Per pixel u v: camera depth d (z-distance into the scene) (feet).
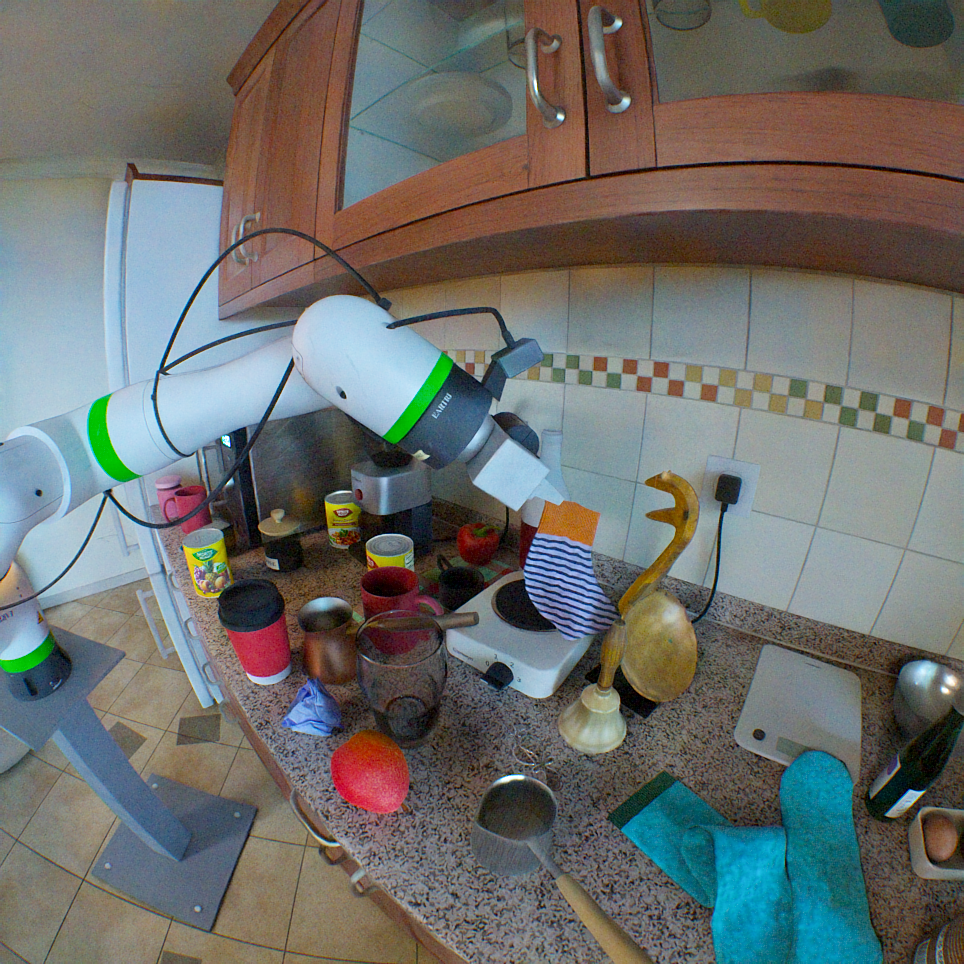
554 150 0.954
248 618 1.297
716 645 1.658
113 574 6.014
